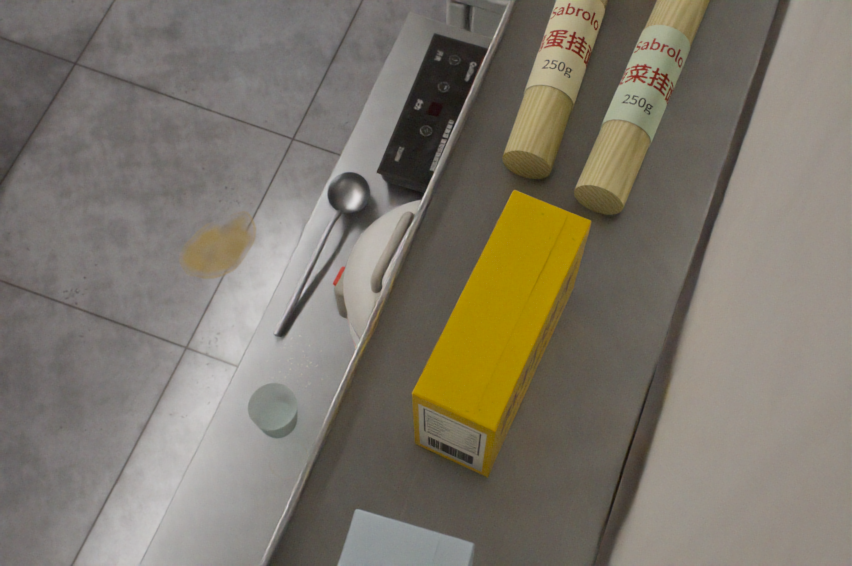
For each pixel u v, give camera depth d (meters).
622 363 0.883
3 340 2.625
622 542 0.769
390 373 0.879
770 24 1.014
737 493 0.391
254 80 2.919
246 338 2.626
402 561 0.632
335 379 1.741
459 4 2.038
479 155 0.960
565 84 0.941
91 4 3.014
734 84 0.988
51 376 2.589
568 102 0.944
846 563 0.238
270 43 2.966
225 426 1.711
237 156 2.827
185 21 2.994
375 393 0.872
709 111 0.977
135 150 2.833
